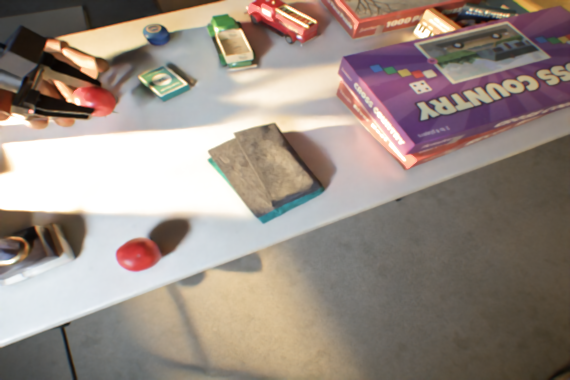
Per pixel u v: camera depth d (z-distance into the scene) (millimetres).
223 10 739
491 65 524
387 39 703
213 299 1124
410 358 1050
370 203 524
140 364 1030
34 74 455
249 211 514
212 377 1017
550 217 1285
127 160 553
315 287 1147
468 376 1030
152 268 471
